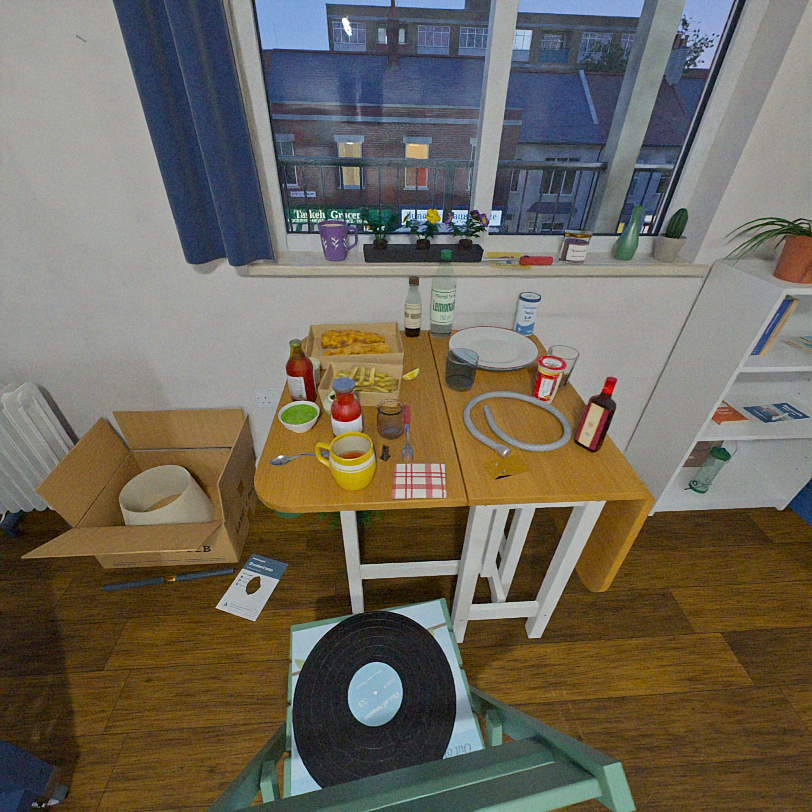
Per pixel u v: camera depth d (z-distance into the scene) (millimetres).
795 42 986
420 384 1070
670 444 1510
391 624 826
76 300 1246
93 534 1220
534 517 1626
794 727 1076
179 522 1425
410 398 1016
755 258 1310
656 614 1316
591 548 1023
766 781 986
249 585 1367
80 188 1070
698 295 1375
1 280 1196
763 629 1284
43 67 923
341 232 1184
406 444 865
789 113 1074
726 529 1598
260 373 1445
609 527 931
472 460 836
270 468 807
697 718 1088
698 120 1201
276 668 1164
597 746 1034
